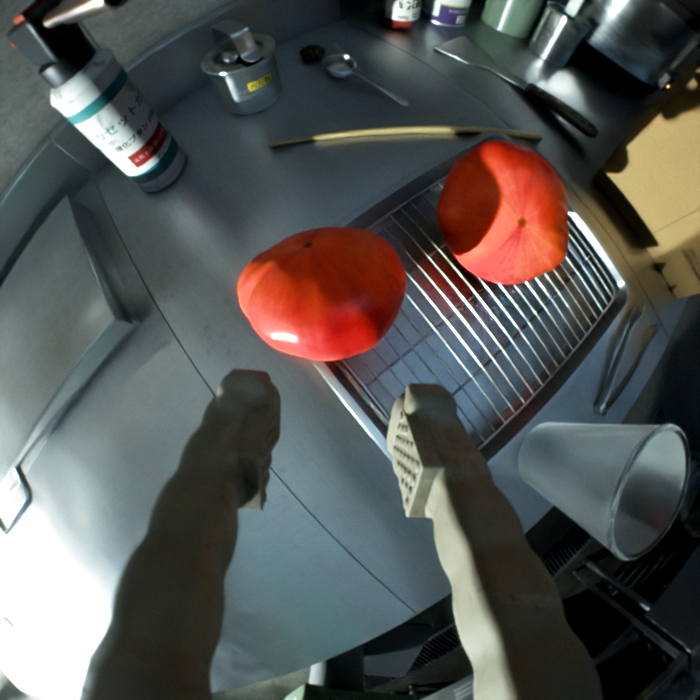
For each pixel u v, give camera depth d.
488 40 0.320
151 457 0.272
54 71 0.101
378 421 0.259
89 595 0.253
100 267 0.259
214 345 0.280
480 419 0.266
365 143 0.297
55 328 0.239
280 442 0.271
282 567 0.258
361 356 0.275
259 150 0.300
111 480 0.270
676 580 0.450
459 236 0.208
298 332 0.167
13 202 0.224
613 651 0.469
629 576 0.777
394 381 0.272
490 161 0.175
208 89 0.316
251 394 0.088
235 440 0.071
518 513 0.257
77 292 0.241
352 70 0.293
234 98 0.274
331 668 0.579
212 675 0.239
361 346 0.180
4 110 0.132
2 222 0.226
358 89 0.307
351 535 0.260
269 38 0.234
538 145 0.295
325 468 0.267
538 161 0.169
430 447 0.077
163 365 0.280
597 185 0.289
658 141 0.166
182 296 0.286
